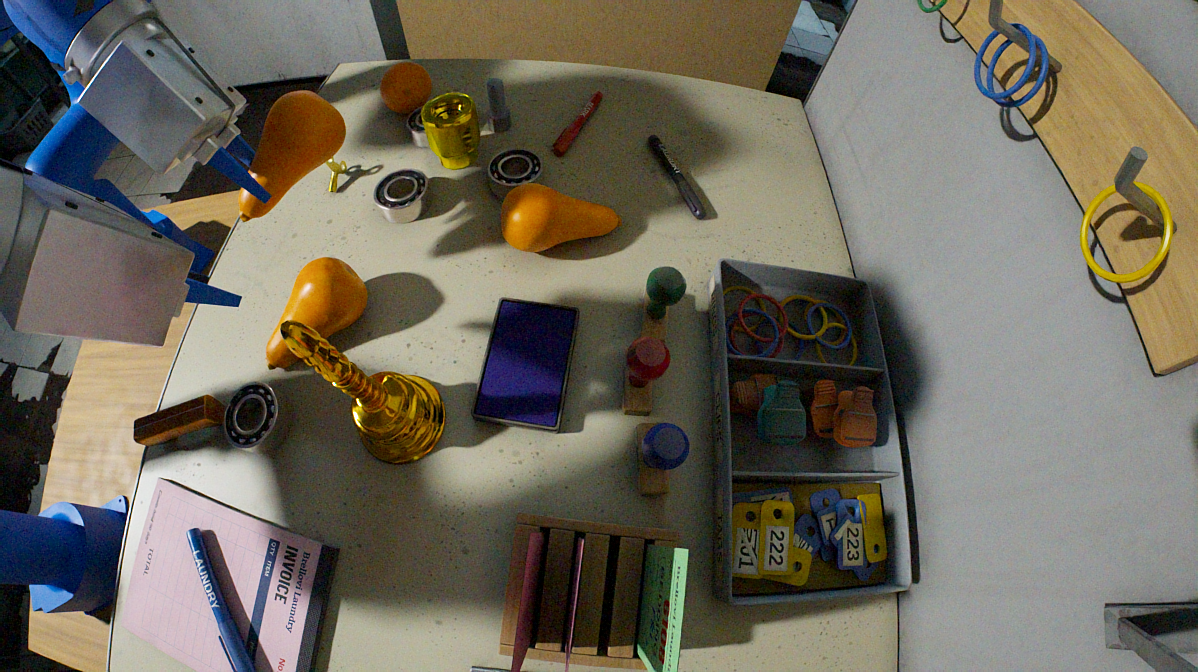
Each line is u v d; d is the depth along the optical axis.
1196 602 0.095
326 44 1.550
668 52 1.644
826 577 0.319
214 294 0.219
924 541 0.311
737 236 0.463
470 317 0.395
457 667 0.279
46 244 0.095
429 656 0.280
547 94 0.536
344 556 0.302
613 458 0.357
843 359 0.410
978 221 0.280
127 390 0.434
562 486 0.344
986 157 0.266
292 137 0.270
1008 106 0.198
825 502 0.345
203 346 0.355
